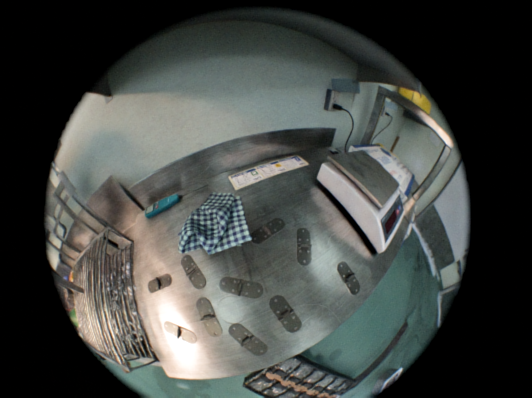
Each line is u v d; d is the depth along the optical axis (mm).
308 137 484
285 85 294
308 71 243
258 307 229
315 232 316
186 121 290
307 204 366
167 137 296
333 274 254
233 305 232
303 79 277
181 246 282
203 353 161
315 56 171
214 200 378
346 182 299
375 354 354
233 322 211
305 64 212
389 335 428
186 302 230
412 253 882
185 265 277
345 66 190
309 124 487
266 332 197
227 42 100
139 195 333
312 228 323
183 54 90
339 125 541
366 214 265
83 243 212
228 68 192
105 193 225
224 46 112
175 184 395
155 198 386
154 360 107
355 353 472
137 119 185
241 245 305
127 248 314
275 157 505
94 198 194
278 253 292
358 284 228
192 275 265
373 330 561
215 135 381
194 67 148
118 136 175
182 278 261
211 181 438
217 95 263
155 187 355
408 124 575
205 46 92
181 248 284
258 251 297
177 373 104
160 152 320
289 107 385
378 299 737
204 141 380
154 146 291
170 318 202
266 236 317
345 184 301
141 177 338
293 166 466
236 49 133
